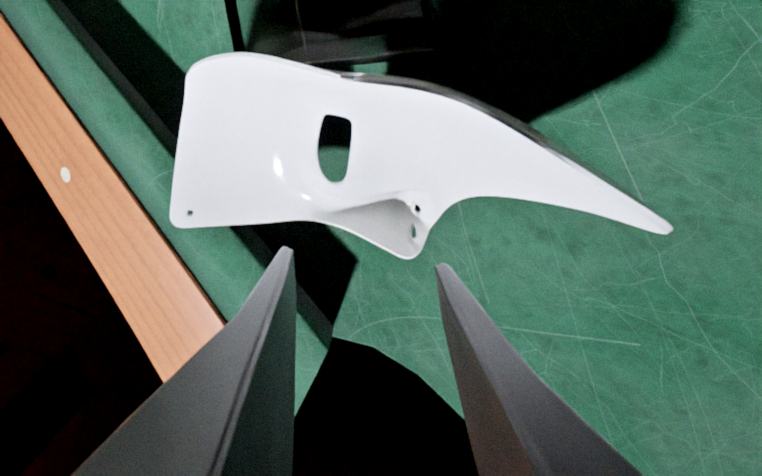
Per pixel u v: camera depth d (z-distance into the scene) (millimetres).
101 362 1046
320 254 244
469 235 201
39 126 312
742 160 155
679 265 165
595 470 51
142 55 314
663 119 164
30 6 319
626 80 169
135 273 263
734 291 159
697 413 166
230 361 67
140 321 263
